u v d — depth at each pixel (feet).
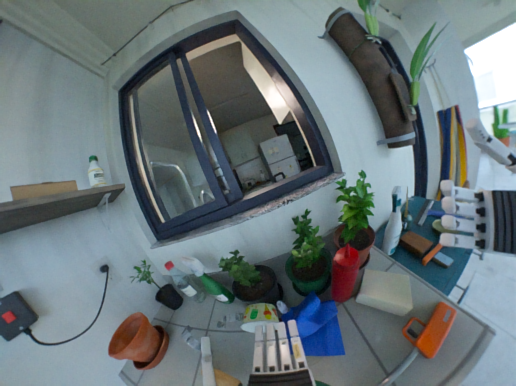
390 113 0.540
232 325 0.601
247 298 0.671
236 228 1.038
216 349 0.378
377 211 1.016
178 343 0.396
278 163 6.908
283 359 0.165
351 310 0.368
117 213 0.945
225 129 8.337
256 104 6.080
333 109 0.818
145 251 1.157
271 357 0.183
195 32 0.660
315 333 0.348
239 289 0.790
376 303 0.267
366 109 0.777
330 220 1.026
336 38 0.471
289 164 6.908
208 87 3.214
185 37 0.676
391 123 0.582
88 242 0.445
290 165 6.885
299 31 0.573
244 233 1.046
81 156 0.504
